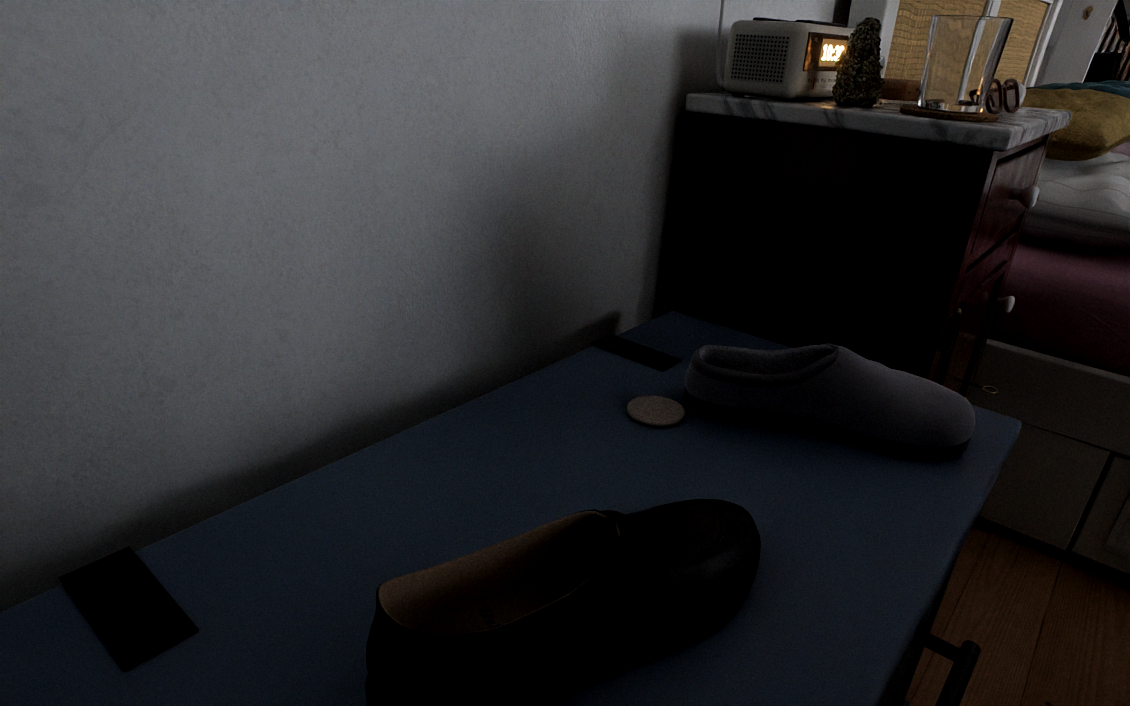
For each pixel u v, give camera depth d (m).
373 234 0.607
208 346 0.527
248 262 0.530
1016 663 1.005
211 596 0.420
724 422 0.642
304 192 0.547
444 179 0.648
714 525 0.442
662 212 0.956
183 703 0.353
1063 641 1.048
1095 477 1.131
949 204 0.726
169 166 0.466
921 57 1.408
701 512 0.453
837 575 0.464
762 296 0.898
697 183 0.910
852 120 0.752
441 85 0.613
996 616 1.089
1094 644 1.047
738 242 0.897
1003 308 1.021
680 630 0.397
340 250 0.587
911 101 0.880
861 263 0.804
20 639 0.386
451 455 0.570
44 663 0.372
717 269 0.929
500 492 0.527
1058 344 1.143
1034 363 1.136
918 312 0.780
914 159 0.734
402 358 0.677
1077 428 1.123
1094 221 1.133
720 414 0.640
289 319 0.571
